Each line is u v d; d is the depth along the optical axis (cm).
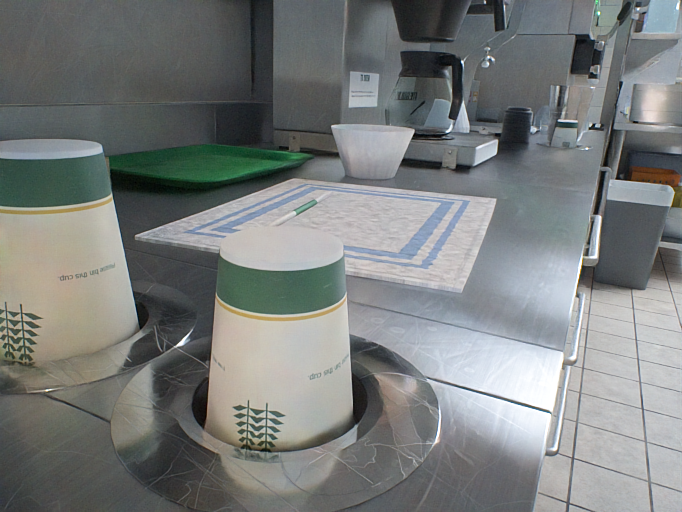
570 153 140.0
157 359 29.3
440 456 22.8
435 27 104.8
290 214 58.6
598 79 252.9
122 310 32.1
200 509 19.3
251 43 128.5
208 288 39.9
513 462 22.6
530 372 30.0
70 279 29.1
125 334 32.4
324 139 115.6
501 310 38.2
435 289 41.6
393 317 36.3
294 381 22.7
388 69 140.0
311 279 22.0
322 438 24.0
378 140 84.2
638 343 237.4
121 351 29.8
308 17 109.8
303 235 25.1
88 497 19.8
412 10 104.2
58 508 19.2
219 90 121.3
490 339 33.7
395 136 84.7
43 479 20.6
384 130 95.9
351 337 32.9
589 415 182.6
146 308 35.9
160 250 48.0
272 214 61.2
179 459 21.7
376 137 83.9
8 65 78.4
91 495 19.9
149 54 101.5
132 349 30.1
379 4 119.8
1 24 76.5
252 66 130.4
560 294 41.8
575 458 160.8
